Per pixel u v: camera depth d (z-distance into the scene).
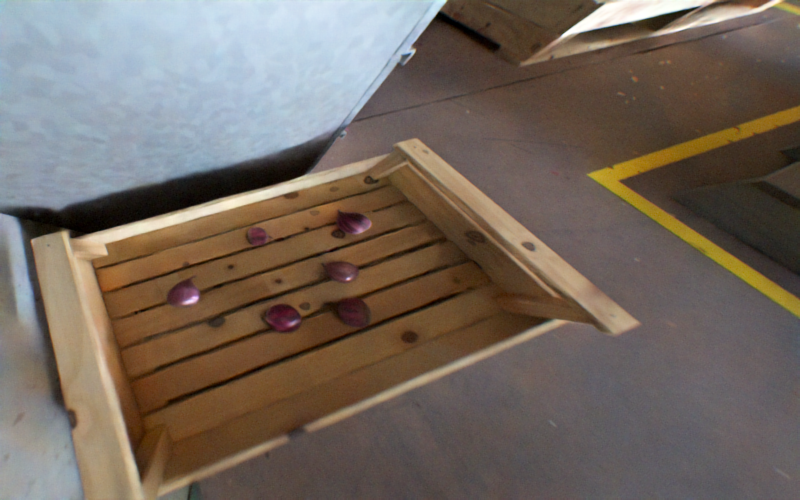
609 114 0.899
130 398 0.317
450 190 0.350
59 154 0.278
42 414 0.273
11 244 0.361
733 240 0.677
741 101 0.933
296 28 0.212
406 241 0.426
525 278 0.350
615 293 0.612
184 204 0.592
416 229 0.436
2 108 0.202
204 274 0.399
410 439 0.484
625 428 0.493
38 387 0.285
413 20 0.243
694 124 0.877
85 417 0.233
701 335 0.570
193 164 0.402
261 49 0.222
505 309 0.371
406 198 0.465
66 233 0.323
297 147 0.463
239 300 0.381
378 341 0.356
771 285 0.621
